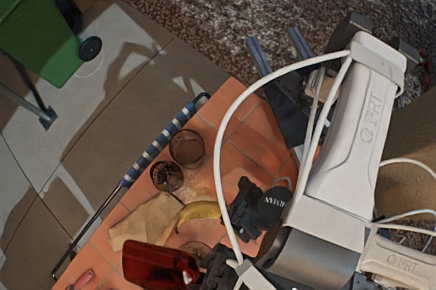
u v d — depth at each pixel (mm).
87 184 1576
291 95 697
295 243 196
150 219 646
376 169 211
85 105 1688
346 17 263
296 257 195
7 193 1543
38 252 1463
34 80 1736
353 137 216
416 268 264
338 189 205
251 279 227
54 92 1711
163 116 1673
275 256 205
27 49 1181
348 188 205
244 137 721
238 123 728
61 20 1276
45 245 1478
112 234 643
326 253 194
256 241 665
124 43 1789
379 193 818
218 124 727
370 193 205
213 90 1711
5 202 1527
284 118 694
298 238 197
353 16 237
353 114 220
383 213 912
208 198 687
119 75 1734
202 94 778
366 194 204
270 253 210
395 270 284
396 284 416
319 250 195
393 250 301
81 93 1707
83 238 1502
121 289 629
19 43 1093
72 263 639
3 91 1119
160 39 1794
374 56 230
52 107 1685
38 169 1589
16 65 1773
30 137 1637
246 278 229
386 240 317
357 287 591
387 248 309
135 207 679
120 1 1883
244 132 723
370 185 206
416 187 609
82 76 1735
